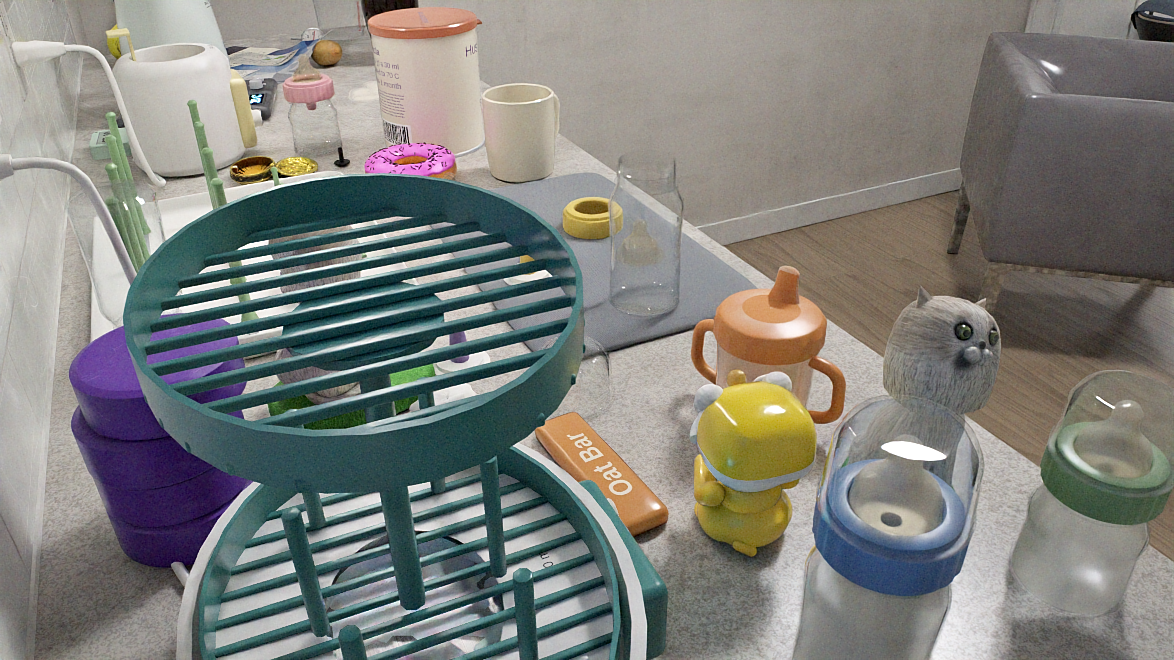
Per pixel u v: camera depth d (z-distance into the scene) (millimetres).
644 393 644
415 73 1017
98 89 1385
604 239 857
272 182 962
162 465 457
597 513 435
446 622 412
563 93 2430
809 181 3001
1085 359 2322
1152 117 1910
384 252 836
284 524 348
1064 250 2106
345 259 567
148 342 301
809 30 2708
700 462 512
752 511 493
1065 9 4200
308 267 557
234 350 296
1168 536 1750
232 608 399
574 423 591
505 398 247
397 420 261
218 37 1214
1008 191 2072
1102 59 2391
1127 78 2371
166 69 971
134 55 992
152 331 313
